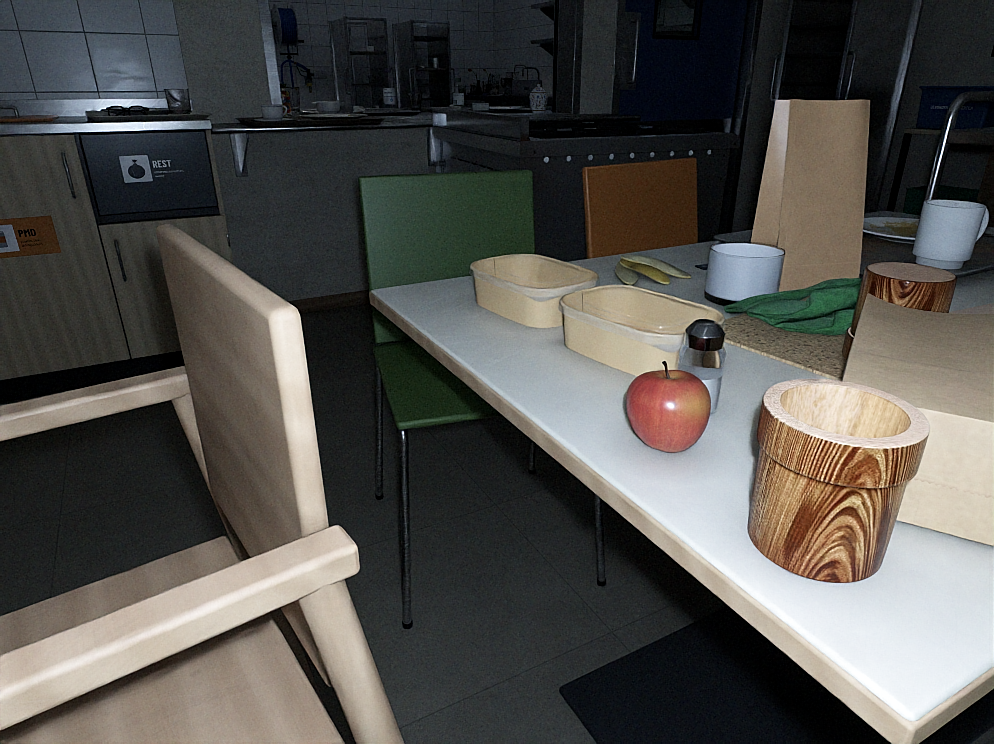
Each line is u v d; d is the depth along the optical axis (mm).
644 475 495
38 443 2025
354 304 3279
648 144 2180
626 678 1200
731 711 1137
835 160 879
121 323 2319
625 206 1649
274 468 423
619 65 3517
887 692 318
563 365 688
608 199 1614
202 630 348
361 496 1763
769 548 403
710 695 1167
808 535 380
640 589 1437
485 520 1665
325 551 387
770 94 3997
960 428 399
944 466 411
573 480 1833
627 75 3630
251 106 2758
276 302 360
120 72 2504
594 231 1607
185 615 342
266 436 419
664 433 498
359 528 1636
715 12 3762
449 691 1196
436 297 908
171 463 1917
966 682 325
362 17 6526
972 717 1126
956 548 417
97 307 2264
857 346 505
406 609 1318
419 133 3138
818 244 901
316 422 2149
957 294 919
